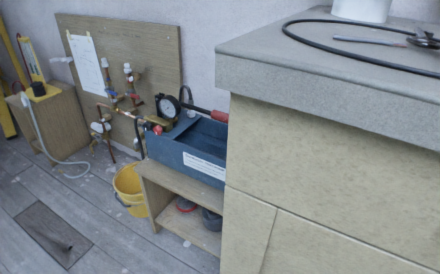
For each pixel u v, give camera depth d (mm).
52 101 1219
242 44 207
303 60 178
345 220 249
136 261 928
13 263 872
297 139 229
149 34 845
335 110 178
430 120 148
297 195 265
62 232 1006
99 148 1493
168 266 920
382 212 222
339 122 200
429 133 152
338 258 284
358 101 166
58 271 867
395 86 148
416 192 195
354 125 176
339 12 400
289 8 602
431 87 150
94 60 1076
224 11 690
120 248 968
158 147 775
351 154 209
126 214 1107
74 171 1316
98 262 911
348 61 184
